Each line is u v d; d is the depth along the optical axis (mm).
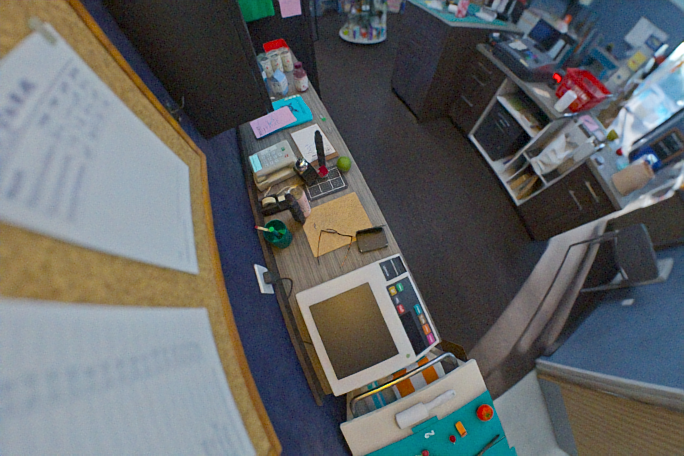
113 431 76
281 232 773
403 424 516
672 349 497
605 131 1044
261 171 771
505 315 1482
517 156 1515
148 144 228
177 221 260
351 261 742
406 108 2227
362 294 607
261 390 313
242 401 235
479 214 1783
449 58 1415
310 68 1537
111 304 123
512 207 1811
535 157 1380
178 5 208
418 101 1931
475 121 1780
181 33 249
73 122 112
